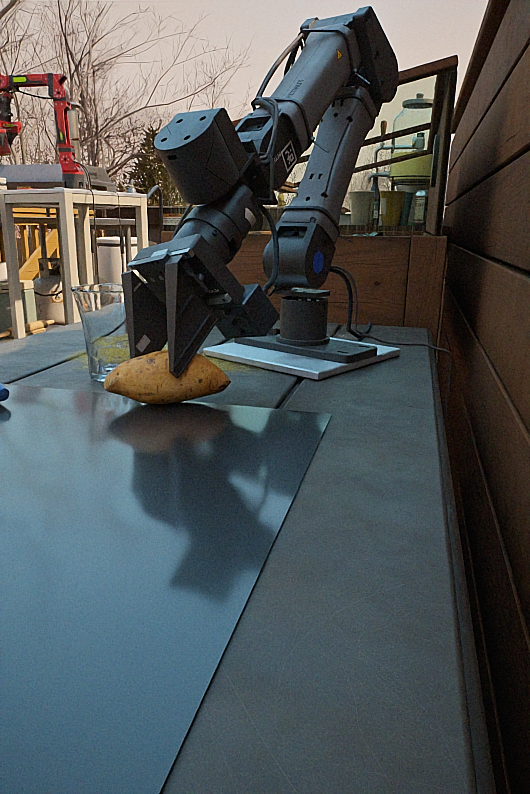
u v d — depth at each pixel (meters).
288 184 2.064
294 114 0.619
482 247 1.104
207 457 0.433
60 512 0.348
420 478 0.406
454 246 1.890
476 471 0.917
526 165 0.715
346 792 0.180
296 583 0.285
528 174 0.696
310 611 0.265
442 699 0.216
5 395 0.546
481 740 0.208
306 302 0.730
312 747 0.196
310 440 0.470
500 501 0.691
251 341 0.784
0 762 0.187
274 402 0.575
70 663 0.229
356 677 0.226
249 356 0.725
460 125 2.137
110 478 0.395
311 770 0.188
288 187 2.125
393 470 0.419
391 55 0.739
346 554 0.311
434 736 0.201
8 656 0.232
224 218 0.566
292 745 0.196
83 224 2.928
